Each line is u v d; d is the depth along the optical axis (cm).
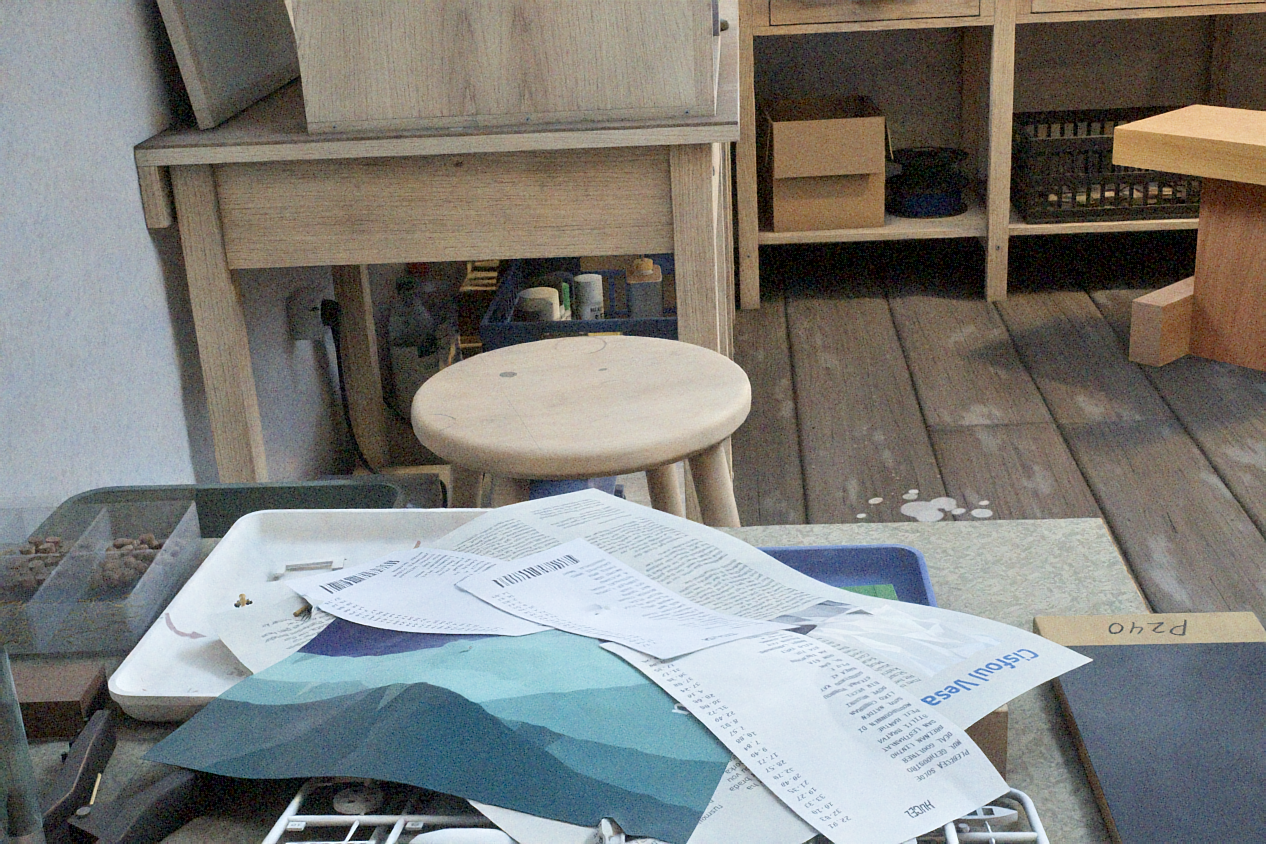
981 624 59.0
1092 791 54.1
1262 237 306.4
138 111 170.4
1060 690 59.0
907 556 68.8
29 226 143.8
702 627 61.0
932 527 74.4
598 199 170.3
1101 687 58.7
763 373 328.9
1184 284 327.6
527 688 55.4
